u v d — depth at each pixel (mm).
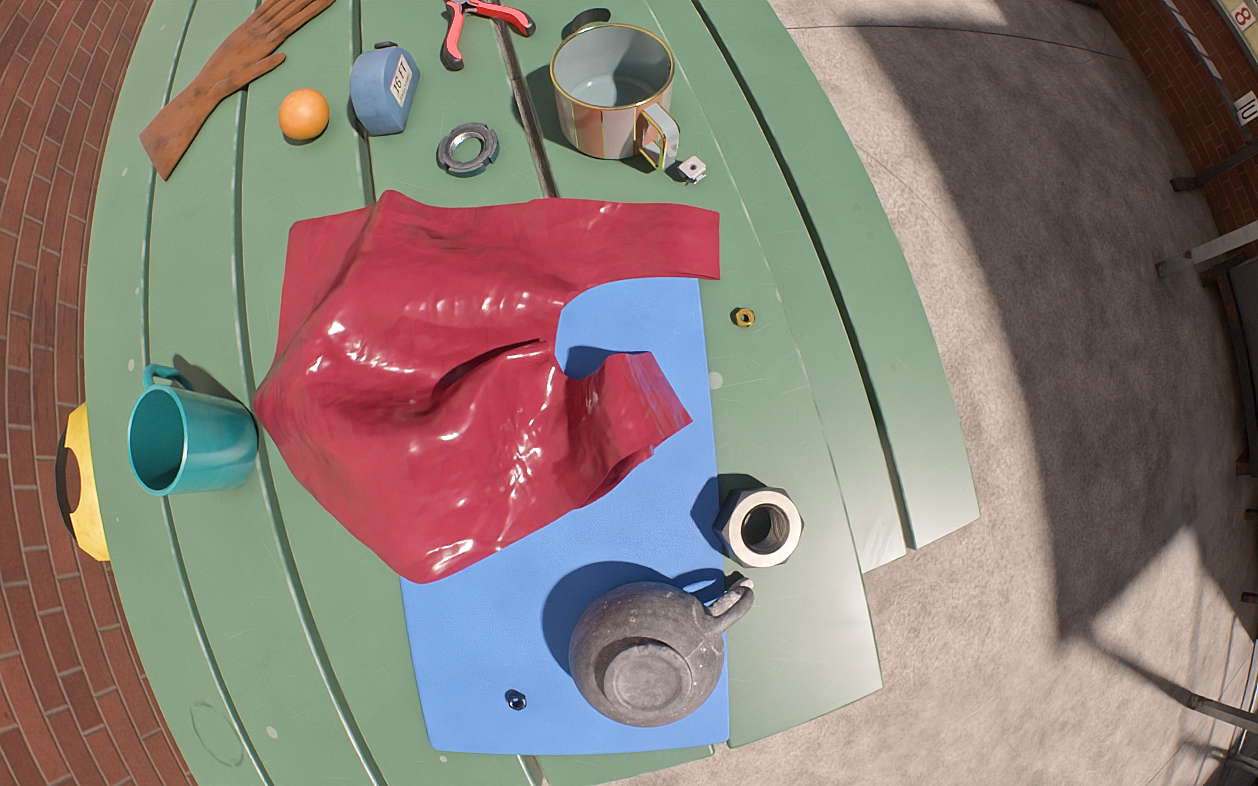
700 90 719
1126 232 1161
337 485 343
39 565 436
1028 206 1159
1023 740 1028
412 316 349
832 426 677
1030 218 1156
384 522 340
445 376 380
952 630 1065
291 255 394
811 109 718
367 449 321
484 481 355
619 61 384
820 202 703
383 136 408
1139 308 1138
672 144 355
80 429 416
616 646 306
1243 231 680
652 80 392
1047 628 1059
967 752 1031
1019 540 1082
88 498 406
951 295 1133
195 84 405
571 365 386
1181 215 1177
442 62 415
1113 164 1185
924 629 1066
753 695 369
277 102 415
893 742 1040
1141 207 1172
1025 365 1120
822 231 700
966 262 1141
